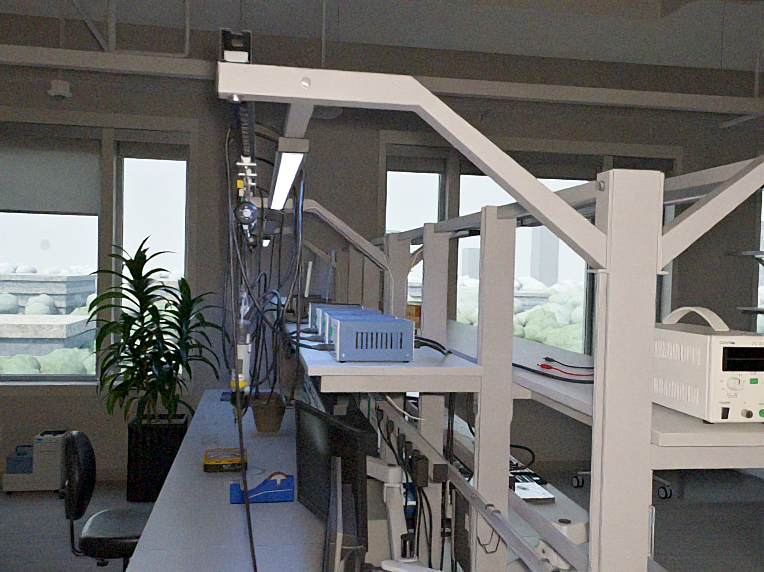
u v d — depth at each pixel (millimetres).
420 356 1776
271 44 6568
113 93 6363
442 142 6829
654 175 1045
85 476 3406
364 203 6745
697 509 6063
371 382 1579
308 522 3034
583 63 7049
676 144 7229
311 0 5109
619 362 1044
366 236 6757
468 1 5061
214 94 6392
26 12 5543
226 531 2909
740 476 7135
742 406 1089
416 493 2094
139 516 3711
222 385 6584
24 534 5124
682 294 7287
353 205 6729
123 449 6462
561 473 7038
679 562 4916
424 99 989
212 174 6517
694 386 1121
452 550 1856
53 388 6342
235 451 3938
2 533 5137
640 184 1042
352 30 5713
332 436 2198
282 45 6584
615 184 1036
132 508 3779
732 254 6335
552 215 1023
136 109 6397
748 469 6259
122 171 6556
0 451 6300
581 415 1383
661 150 7186
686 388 1144
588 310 7313
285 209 2722
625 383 1047
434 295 2190
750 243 7389
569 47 6005
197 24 5679
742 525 5705
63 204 6430
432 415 2200
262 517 3082
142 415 5763
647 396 1053
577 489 6523
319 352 1807
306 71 962
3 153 6341
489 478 1627
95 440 6422
